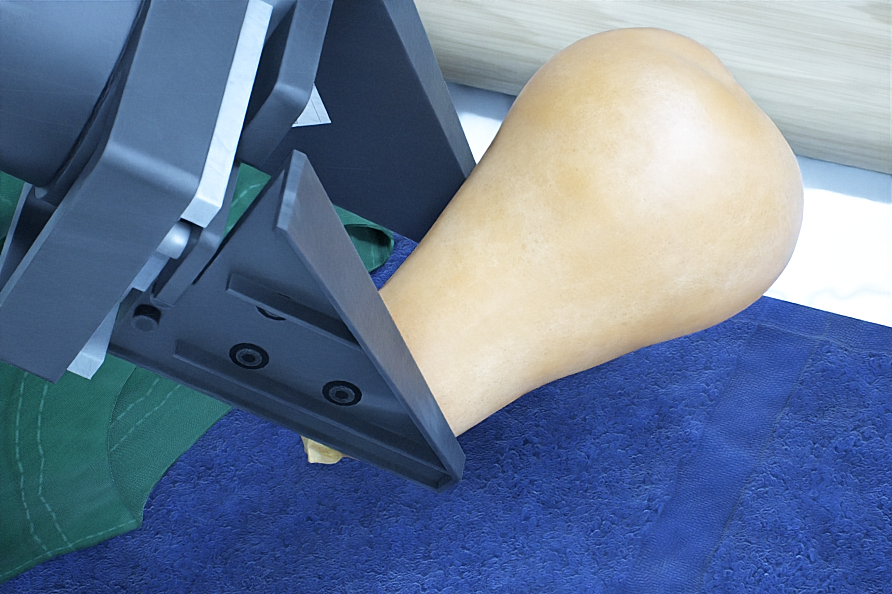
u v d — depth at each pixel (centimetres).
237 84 44.5
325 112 52.0
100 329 47.0
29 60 44.3
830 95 63.4
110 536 59.0
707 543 57.0
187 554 58.6
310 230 44.1
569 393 61.0
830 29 63.6
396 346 47.7
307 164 44.3
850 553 56.3
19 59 44.3
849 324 61.6
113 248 43.9
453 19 67.6
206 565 58.2
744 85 64.4
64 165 45.8
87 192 42.8
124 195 42.7
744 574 56.2
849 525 56.9
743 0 64.7
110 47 44.7
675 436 59.5
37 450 60.9
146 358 49.2
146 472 60.5
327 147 52.9
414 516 58.6
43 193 46.8
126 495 60.0
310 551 58.2
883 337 61.1
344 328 47.4
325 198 45.0
